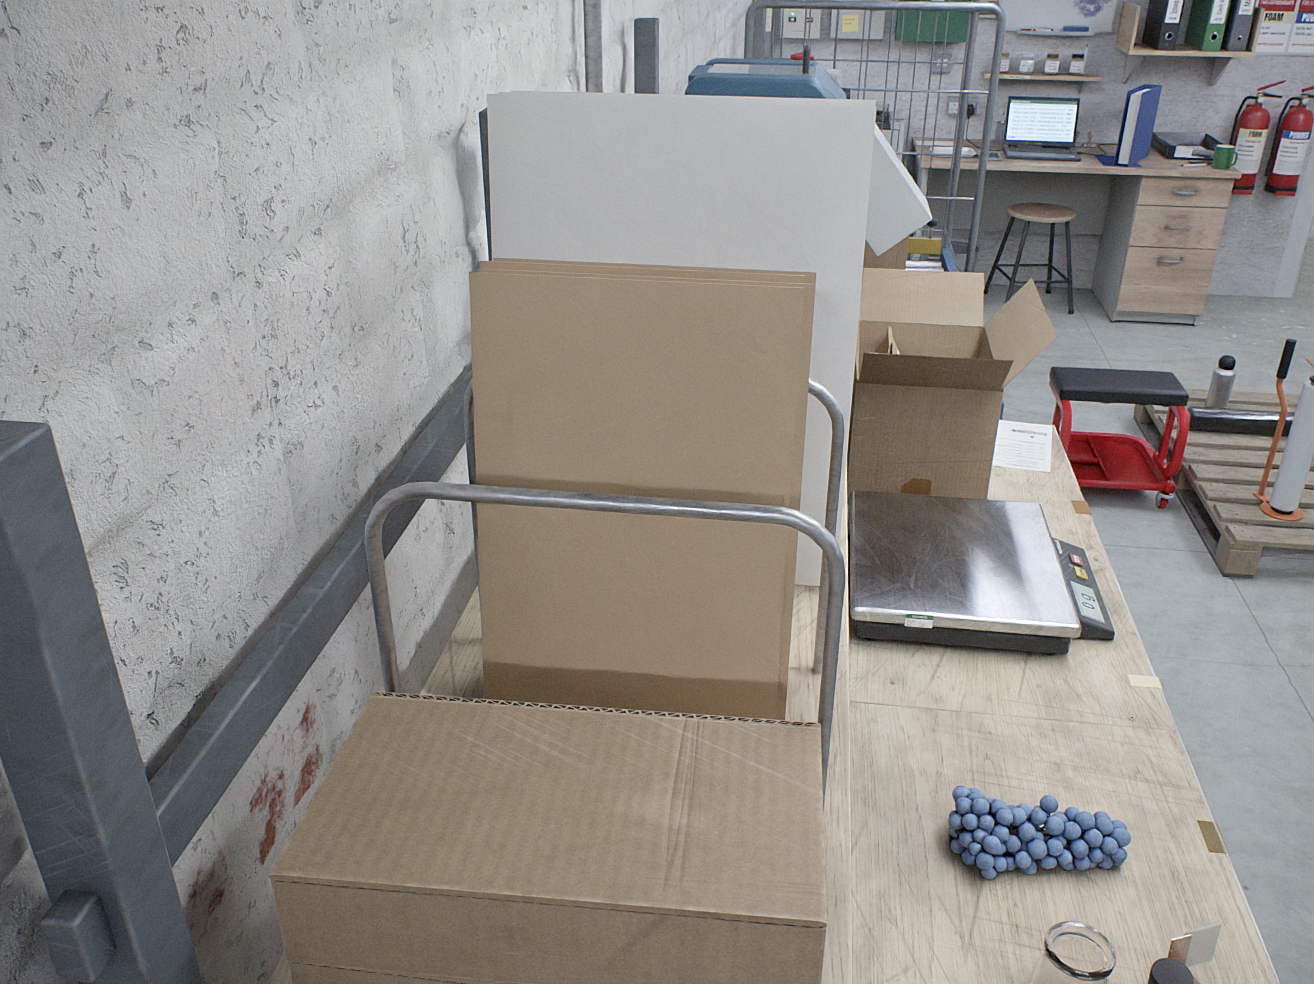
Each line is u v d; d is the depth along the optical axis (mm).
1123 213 5348
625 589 658
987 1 5317
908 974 1071
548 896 436
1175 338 5247
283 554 615
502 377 624
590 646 674
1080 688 1461
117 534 466
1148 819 1254
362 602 728
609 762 508
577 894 437
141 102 460
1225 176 5004
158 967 427
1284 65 5306
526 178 745
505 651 683
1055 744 1364
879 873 1182
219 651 549
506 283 608
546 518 649
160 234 471
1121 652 1531
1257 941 1108
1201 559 3491
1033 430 2168
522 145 739
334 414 660
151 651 485
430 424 755
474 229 922
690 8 2180
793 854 457
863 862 1196
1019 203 5584
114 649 459
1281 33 5240
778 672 674
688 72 2204
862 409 1815
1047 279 5794
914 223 1755
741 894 438
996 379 1727
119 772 393
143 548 483
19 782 379
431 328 824
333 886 445
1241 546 3348
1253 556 3352
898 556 1631
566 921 441
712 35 2626
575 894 437
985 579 1577
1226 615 3219
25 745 370
